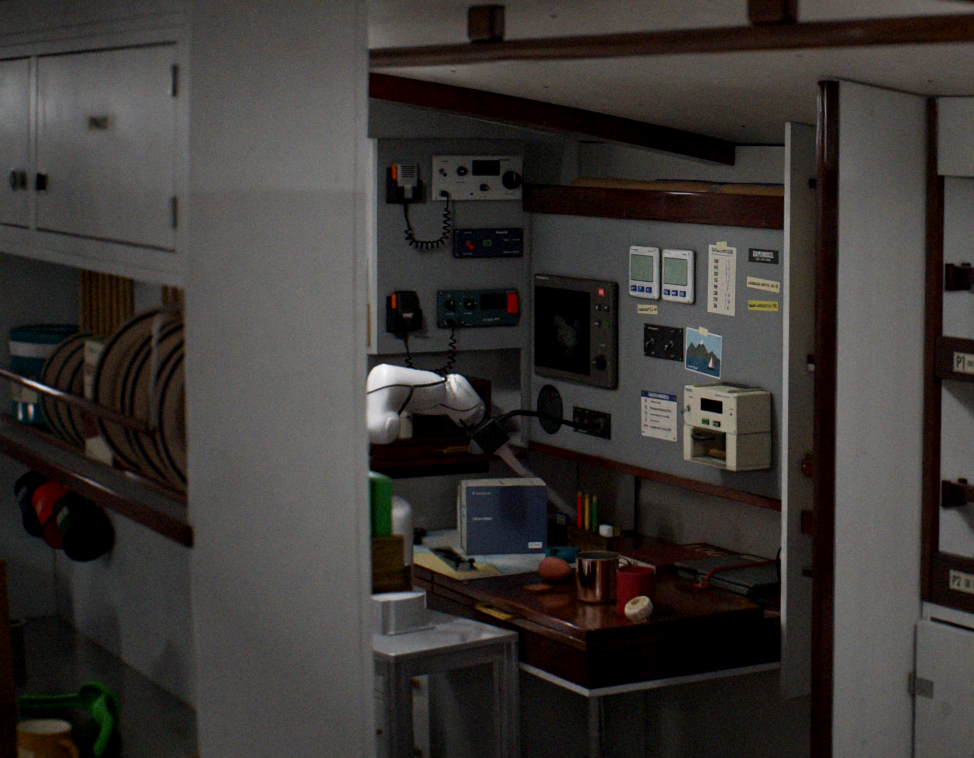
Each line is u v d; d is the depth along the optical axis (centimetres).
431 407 466.1
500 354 571.9
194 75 268.2
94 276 327.2
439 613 473.5
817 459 375.4
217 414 270.5
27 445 332.4
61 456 323.0
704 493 538.6
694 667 452.6
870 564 381.6
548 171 579.8
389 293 530.6
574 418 536.4
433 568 508.1
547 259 547.3
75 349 320.2
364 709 282.8
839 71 366.6
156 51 277.8
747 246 478.7
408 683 435.3
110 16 293.4
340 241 280.7
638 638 444.3
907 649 386.9
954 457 388.8
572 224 537.6
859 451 379.7
